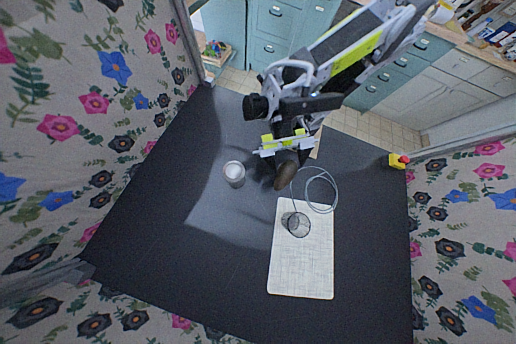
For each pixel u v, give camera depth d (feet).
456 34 2.703
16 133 0.658
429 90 4.161
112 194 1.314
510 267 0.955
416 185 1.777
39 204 0.829
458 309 1.104
